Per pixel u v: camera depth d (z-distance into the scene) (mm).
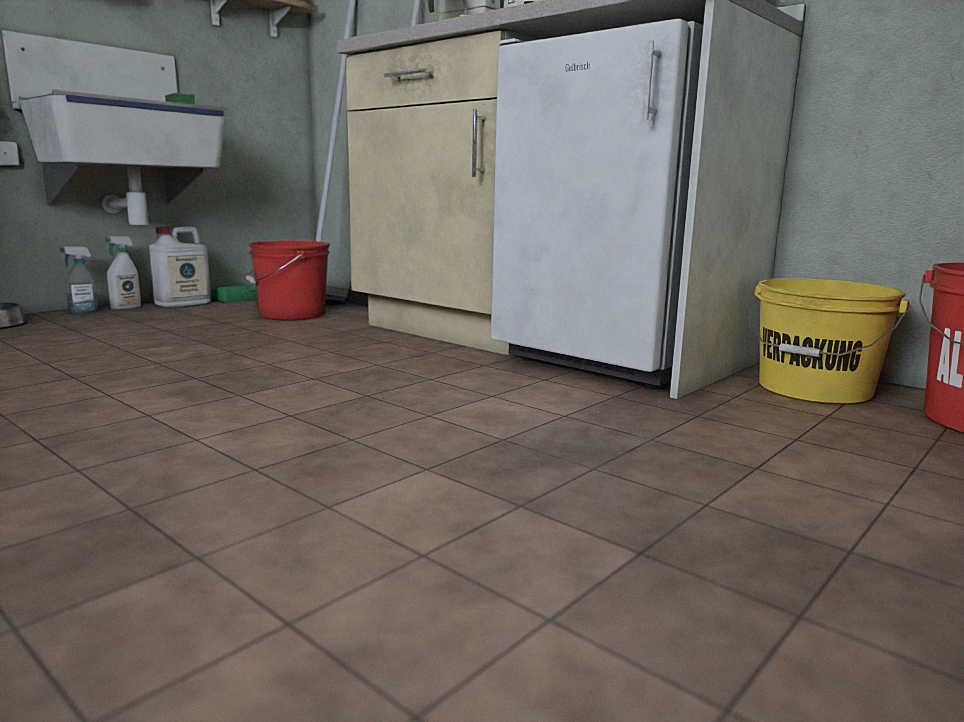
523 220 1732
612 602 805
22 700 637
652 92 1454
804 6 1750
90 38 2454
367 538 939
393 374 1759
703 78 1438
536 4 1617
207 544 915
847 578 866
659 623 767
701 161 1482
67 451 1219
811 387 1587
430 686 664
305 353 1959
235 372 1748
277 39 2972
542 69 1623
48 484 1086
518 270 1769
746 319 1832
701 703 649
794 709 644
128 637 726
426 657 704
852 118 1733
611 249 1581
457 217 1932
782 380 1631
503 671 686
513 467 1188
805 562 901
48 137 2184
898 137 1676
